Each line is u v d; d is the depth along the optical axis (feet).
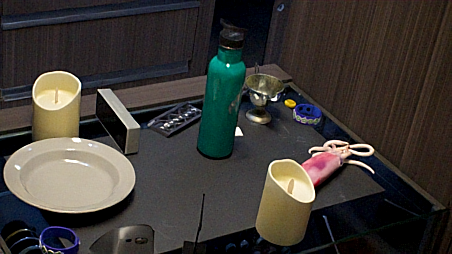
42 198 5.157
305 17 6.688
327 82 6.598
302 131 6.262
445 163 5.734
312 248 5.181
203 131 5.734
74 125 5.608
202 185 5.538
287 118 6.386
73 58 9.840
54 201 5.148
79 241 4.841
